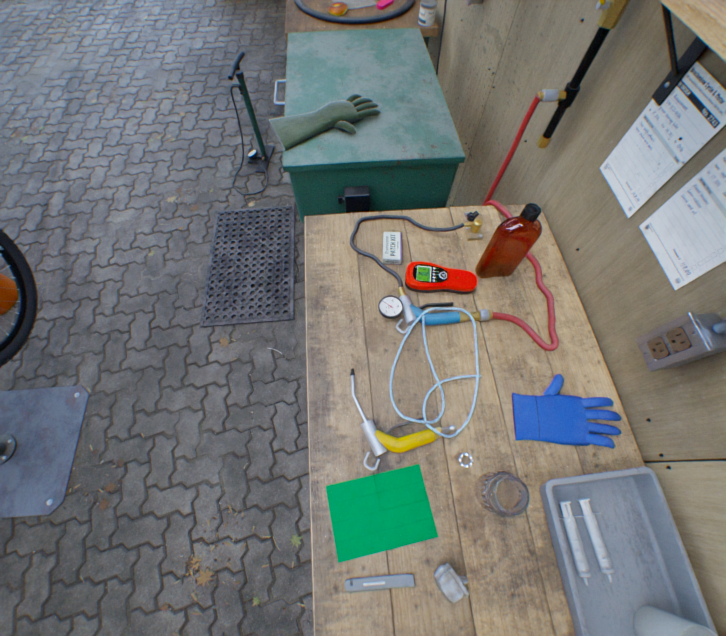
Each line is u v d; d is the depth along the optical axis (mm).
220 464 1421
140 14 3195
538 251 812
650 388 585
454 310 740
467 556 541
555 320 720
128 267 1861
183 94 2575
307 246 812
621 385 653
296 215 2029
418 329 719
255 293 1772
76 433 1461
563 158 769
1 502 1335
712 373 474
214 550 1283
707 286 472
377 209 1131
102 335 1682
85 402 1521
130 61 2805
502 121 1039
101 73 2726
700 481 500
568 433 611
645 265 576
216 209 2044
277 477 1408
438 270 746
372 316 732
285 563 1267
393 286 765
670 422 548
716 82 429
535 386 667
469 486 587
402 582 520
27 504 1334
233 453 1445
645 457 604
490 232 836
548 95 674
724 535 467
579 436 611
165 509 1343
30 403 1516
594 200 685
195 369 1603
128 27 3082
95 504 1349
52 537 1290
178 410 1520
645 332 588
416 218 853
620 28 571
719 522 474
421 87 1098
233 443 1459
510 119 989
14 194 2110
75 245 1925
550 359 692
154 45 2922
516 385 668
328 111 976
